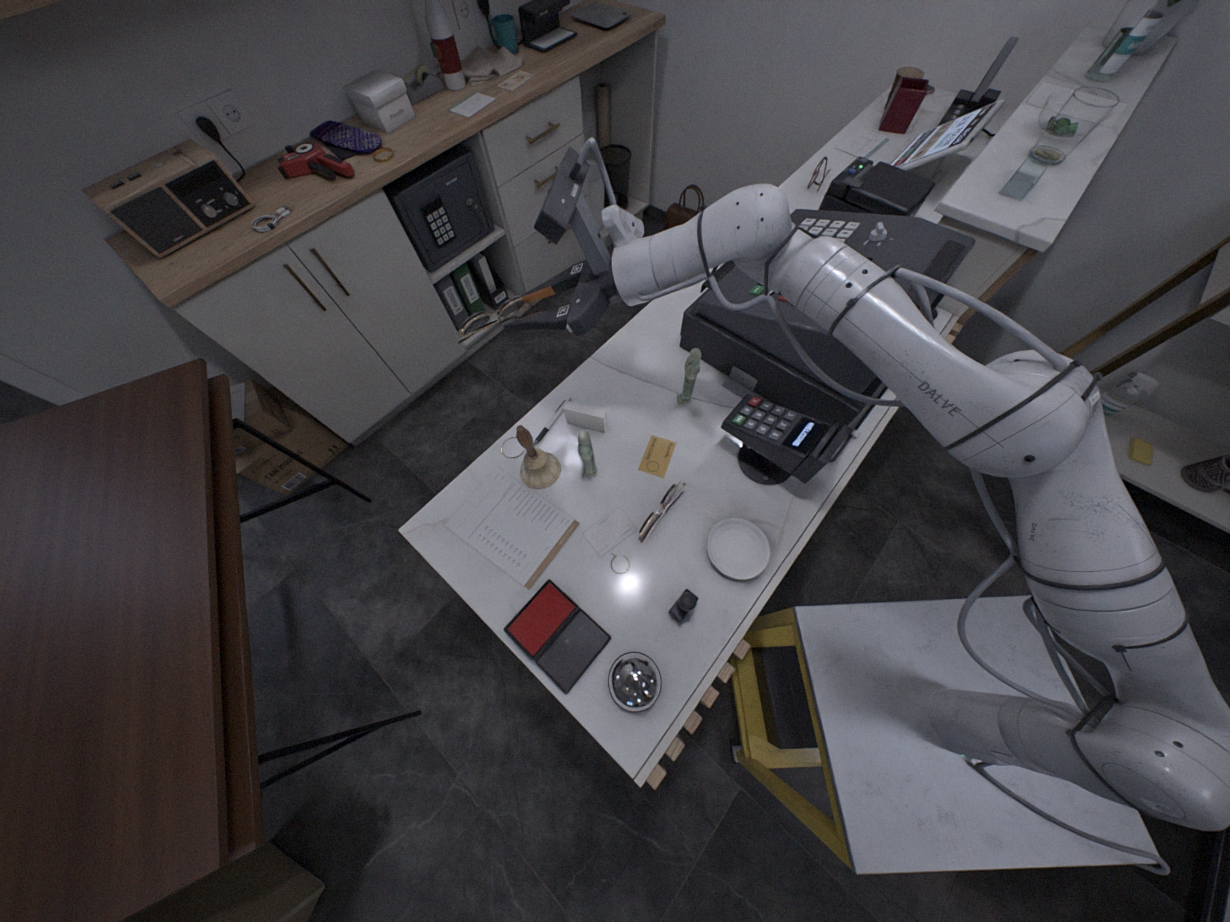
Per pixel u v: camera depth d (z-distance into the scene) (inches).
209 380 45.07
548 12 58.95
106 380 52.27
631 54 73.06
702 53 68.23
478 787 50.93
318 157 48.27
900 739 25.96
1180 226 48.33
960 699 24.59
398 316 62.06
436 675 56.66
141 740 27.78
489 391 77.85
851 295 14.88
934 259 21.85
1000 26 46.82
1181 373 57.12
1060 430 12.06
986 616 28.92
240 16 43.46
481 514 29.05
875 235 28.96
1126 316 54.81
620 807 49.55
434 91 56.74
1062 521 14.62
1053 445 12.28
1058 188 30.47
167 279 41.63
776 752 44.26
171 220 41.83
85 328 48.22
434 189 57.00
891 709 26.68
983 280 32.58
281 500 58.66
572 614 25.32
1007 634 28.37
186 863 24.83
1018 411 12.46
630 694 22.23
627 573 26.92
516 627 25.18
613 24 63.48
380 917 46.02
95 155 41.68
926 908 44.73
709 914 45.15
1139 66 37.84
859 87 58.36
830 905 45.11
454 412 76.01
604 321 84.70
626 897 46.00
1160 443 58.64
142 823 25.77
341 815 50.20
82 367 49.94
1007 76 48.99
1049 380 12.48
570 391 33.59
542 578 26.98
